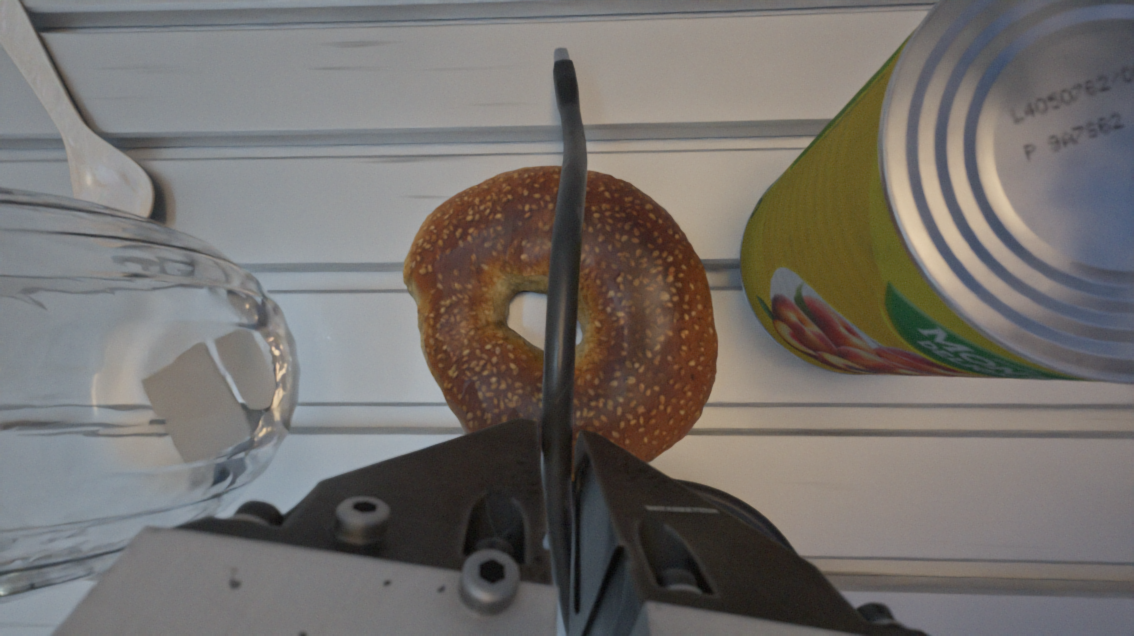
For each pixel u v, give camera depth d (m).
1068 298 0.093
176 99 0.211
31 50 0.212
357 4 0.213
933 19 0.098
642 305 0.166
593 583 0.088
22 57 0.212
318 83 0.209
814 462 0.189
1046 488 0.185
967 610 0.183
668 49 0.204
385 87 0.208
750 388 0.192
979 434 0.188
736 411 0.203
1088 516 0.184
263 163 0.208
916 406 0.190
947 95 0.096
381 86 0.208
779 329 0.179
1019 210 0.094
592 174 0.181
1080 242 0.093
